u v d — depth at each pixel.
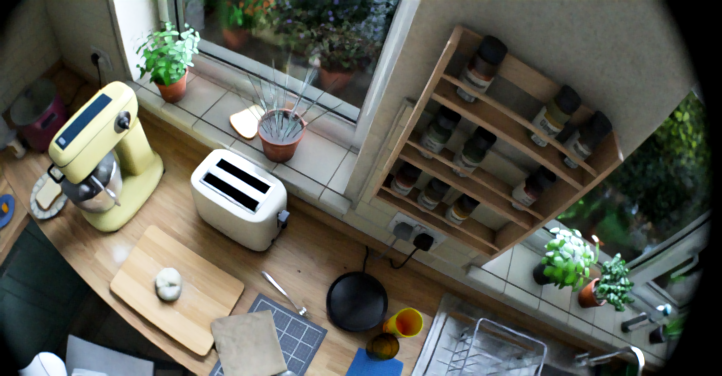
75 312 1.375
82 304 1.425
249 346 0.800
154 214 0.942
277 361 0.790
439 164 0.589
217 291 0.850
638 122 0.368
